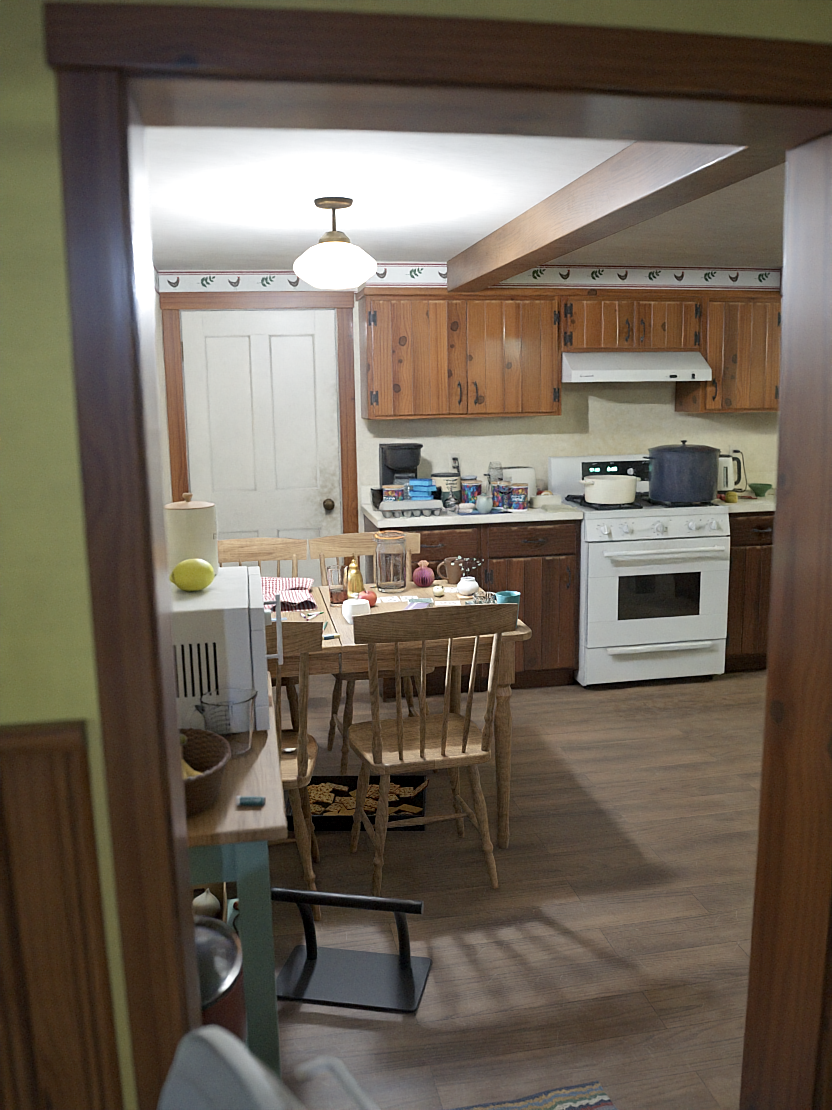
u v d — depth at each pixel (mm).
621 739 4132
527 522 4651
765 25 1026
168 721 1071
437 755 2803
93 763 1025
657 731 4218
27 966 1033
